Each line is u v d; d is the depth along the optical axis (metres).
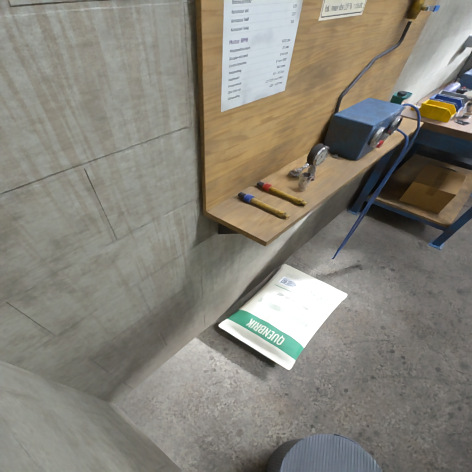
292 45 0.597
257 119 0.674
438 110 1.546
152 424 1.224
